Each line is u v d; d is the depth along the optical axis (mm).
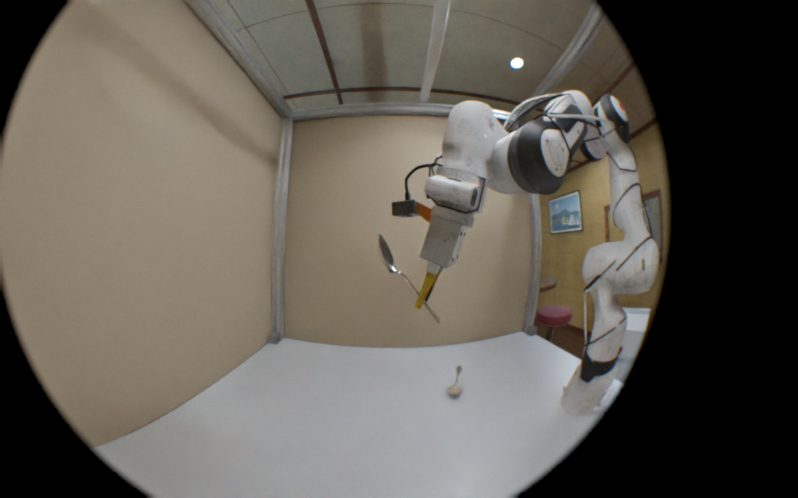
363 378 520
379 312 755
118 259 235
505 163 237
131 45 183
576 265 1365
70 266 134
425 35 653
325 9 577
